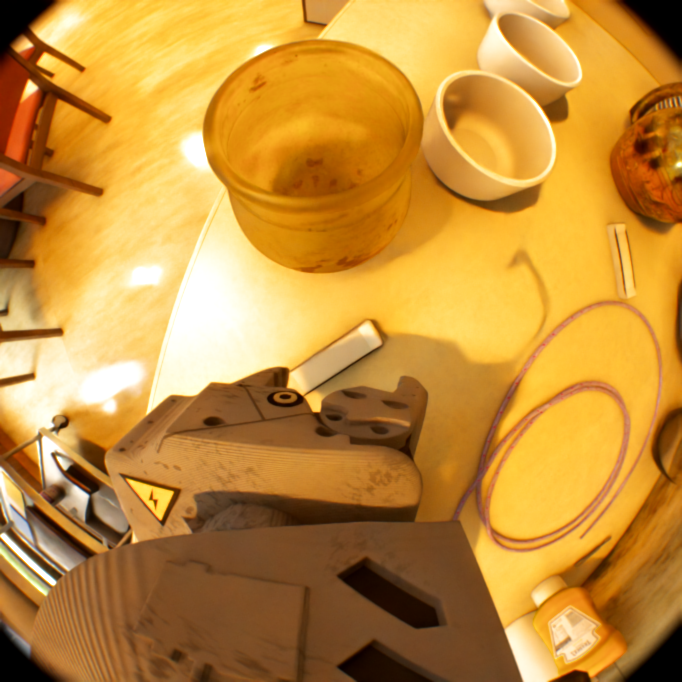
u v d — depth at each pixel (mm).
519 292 173
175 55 865
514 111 121
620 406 186
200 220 1009
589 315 176
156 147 951
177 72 887
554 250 169
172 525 51
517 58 102
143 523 51
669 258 169
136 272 1030
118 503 972
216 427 51
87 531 1057
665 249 168
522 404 185
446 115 143
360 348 167
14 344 1055
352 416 59
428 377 180
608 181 160
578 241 168
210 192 994
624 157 131
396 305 173
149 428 60
